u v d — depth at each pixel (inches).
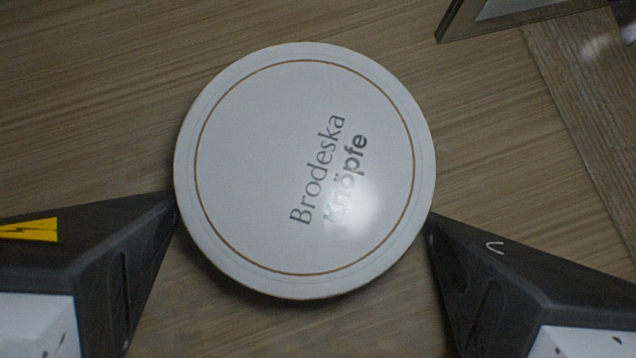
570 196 5.18
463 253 3.66
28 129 5.22
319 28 5.55
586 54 5.49
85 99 5.31
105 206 3.40
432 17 5.61
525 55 5.52
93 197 5.08
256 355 4.77
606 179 5.18
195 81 5.38
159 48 5.46
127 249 2.90
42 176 5.11
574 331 2.52
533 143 5.30
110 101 5.31
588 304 2.55
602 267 5.02
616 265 5.03
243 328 4.82
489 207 5.13
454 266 3.88
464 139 5.29
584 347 2.40
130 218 3.14
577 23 5.57
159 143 5.22
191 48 5.46
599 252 5.05
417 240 5.04
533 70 5.48
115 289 2.84
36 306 2.11
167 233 3.95
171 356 4.75
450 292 3.85
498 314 3.06
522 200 5.16
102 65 5.40
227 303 4.87
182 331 4.80
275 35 5.52
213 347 4.78
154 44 5.46
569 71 5.44
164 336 4.79
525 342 2.66
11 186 5.09
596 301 2.60
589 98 5.37
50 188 5.09
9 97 5.30
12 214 5.02
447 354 4.81
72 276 2.19
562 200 5.17
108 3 5.56
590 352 2.37
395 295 4.90
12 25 5.48
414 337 4.83
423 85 5.42
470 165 5.23
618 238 5.09
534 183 5.20
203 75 5.40
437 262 4.22
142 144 5.21
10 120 5.24
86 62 5.40
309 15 5.58
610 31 5.55
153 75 5.38
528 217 5.12
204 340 4.79
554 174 5.23
